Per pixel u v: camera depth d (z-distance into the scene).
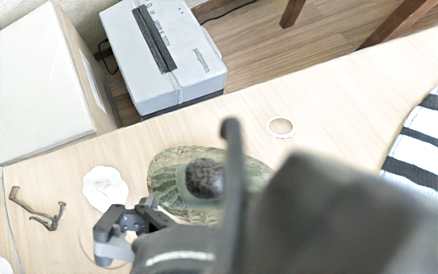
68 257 0.323
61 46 0.711
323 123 0.245
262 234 0.053
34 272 0.339
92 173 0.306
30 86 0.722
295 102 0.260
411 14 0.498
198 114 0.300
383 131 0.224
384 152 0.220
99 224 0.194
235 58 0.949
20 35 0.806
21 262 0.352
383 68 0.236
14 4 0.883
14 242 0.367
